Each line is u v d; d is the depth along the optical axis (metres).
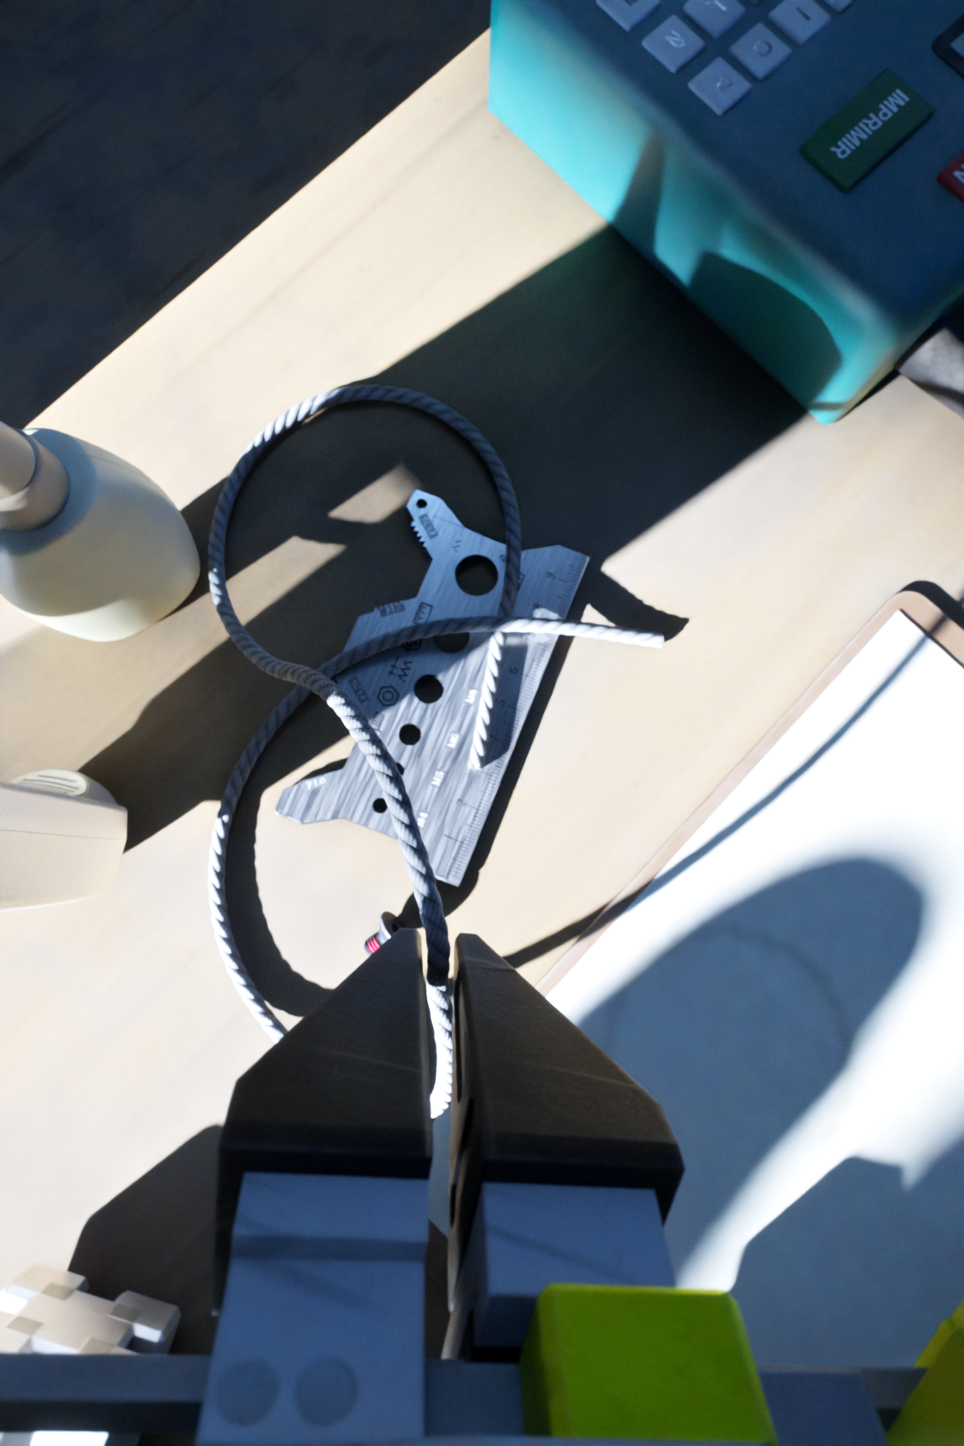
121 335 1.237
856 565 0.278
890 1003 0.254
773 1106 0.248
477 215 0.290
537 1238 0.113
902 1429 0.120
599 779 0.264
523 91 0.271
